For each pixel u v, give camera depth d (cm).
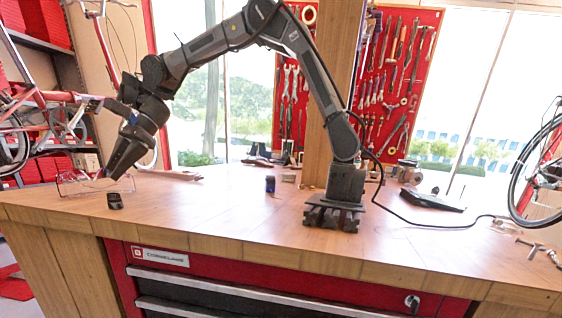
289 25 43.7
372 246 43.7
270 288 46.6
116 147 58.6
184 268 47.9
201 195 66.4
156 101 56.7
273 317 50.8
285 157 209.8
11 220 47.2
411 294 41.9
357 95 206.5
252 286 47.4
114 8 218.5
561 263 46.8
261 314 51.0
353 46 76.4
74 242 49.6
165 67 52.7
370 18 136.5
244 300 50.0
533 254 46.1
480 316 41.4
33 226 49.6
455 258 42.8
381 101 205.5
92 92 256.4
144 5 215.8
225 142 267.1
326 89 48.1
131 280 52.0
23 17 206.0
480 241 54.4
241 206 59.8
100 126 272.1
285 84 210.6
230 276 46.9
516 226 241.5
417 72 192.2
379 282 39.6
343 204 56.1
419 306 42.8
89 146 265.2
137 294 54.1
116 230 43.8
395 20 180.2
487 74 204.8
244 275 46.2
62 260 52.6
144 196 59.6
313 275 43.6
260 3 42.8
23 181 213.8
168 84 55.6
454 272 37.2
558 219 132.0
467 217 78.3
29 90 122.0
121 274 51.7
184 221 45.6
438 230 59.1
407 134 211.4
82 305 58.5
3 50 207.2
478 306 40.7
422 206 87.3
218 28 47.3
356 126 217.3
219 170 119.7
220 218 49.4
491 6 184.4
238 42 48.2
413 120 207.7
